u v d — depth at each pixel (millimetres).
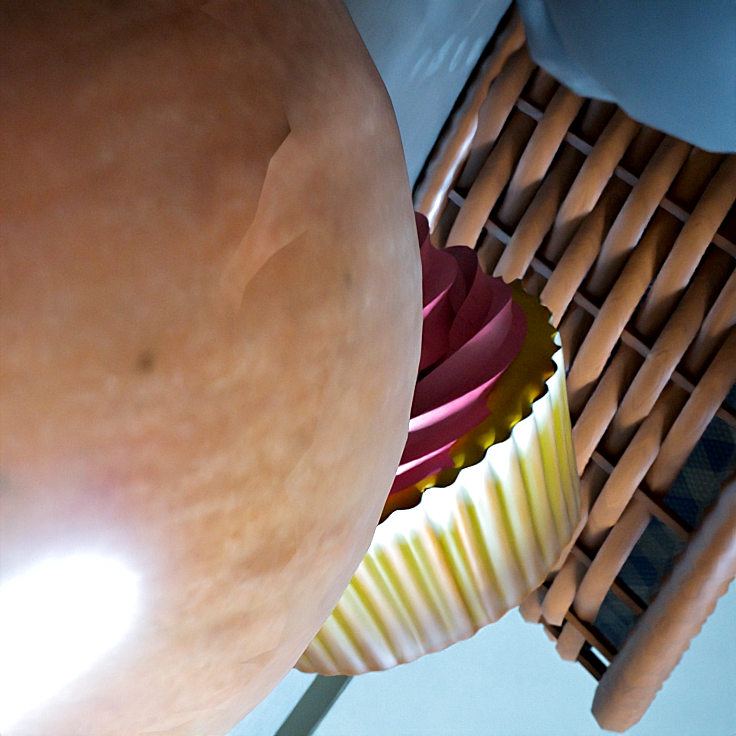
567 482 266
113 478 97
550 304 359
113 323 95
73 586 99
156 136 96
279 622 111
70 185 94
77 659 102
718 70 54
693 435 347
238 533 103
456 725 753
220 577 104
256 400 101
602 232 352
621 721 408
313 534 109
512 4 361
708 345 342
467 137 367
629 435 360
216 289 98
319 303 104
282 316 102
